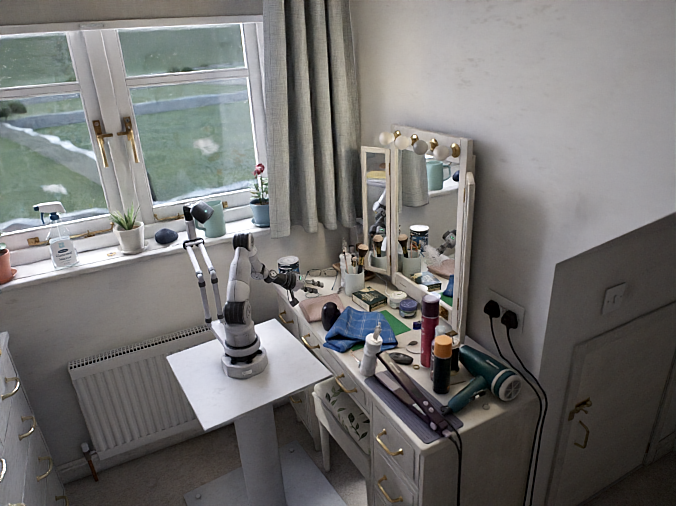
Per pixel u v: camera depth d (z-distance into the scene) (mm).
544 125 1169
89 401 1895
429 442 1191
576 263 1276
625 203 1026
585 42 1023
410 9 1522
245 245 1548
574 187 1132
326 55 1752
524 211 1289
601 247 1251
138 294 1939
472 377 1414
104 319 1910
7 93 1656
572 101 1085
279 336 1748
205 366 1604
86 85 1753
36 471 1592
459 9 1332
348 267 1922
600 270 1339
